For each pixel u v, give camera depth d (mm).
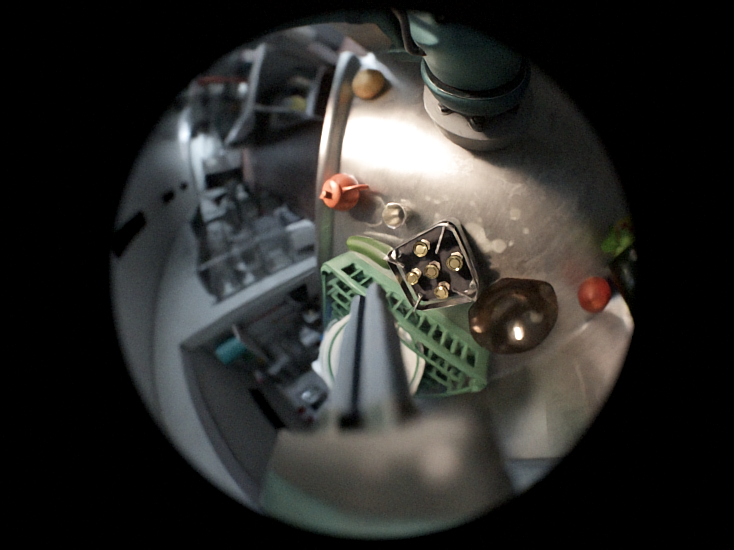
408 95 133
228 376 958
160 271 701
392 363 50
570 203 73
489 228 177
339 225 386
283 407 1644
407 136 181
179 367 369
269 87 672
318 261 472
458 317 278
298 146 1480
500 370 244
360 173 272
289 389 2166
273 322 1602
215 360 910
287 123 1065
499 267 188
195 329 652
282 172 2015
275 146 1833
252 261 1186
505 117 65
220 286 1077
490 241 184
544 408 78
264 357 1446
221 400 579
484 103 52
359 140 232
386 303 107
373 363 52
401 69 102
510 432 100
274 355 1687
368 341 66
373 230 323
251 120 743
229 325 974
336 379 58
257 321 1479
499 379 239
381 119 184
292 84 558
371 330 71
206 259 1026
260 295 1204
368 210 306
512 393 170
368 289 118
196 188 2841
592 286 57
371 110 181
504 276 187
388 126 187
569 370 76
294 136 1432
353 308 112
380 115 180
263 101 866
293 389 2196
